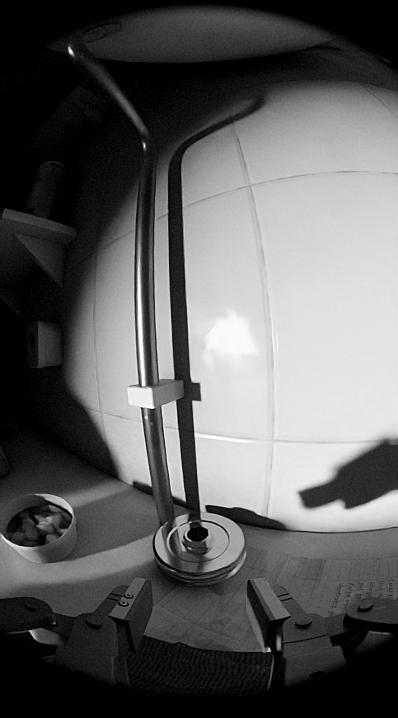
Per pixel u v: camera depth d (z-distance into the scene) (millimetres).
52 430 336
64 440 310
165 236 184
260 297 146
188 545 115
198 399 174
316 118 98
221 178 153
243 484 157
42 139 276
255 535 137
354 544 92
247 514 155
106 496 196
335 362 123
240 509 158
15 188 933
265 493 147
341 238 114
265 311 145
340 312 120
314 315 129
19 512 116
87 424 262
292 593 68
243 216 147
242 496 157
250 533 140
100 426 245
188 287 174
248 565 104
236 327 156
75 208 278
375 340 109
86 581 77
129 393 154
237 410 158
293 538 123
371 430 109
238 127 138
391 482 96
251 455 153
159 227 187
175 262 180
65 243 276
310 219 123
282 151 123
